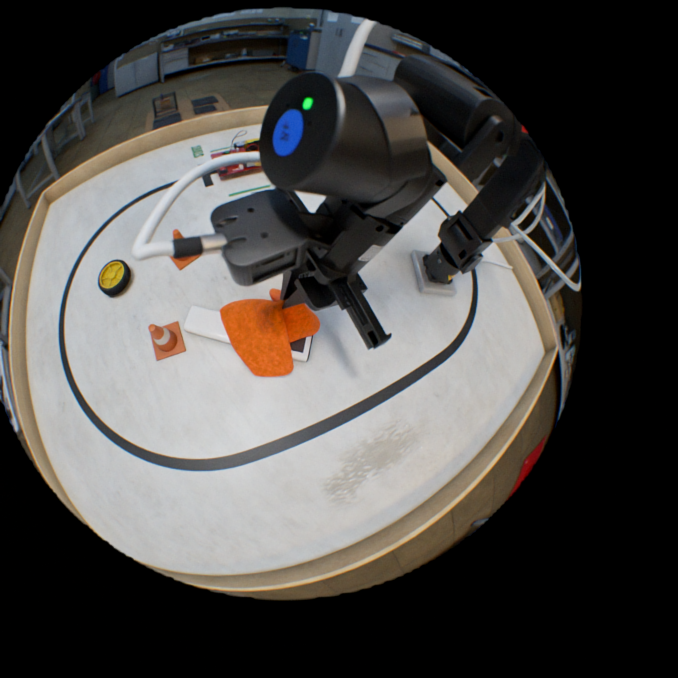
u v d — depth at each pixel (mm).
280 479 272
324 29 1407
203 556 196
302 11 1422
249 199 139
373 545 197
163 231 419
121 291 351
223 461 277
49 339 310
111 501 214
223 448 285
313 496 263
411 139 80
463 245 288
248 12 1446
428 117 95
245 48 2696
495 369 352
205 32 1895
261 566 198
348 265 179
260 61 3091
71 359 304
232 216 134
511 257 459
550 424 699
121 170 503
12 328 249
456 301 406
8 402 384
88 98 1361
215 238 124
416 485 267
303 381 331
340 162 81
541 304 380
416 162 90
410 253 440
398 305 391
